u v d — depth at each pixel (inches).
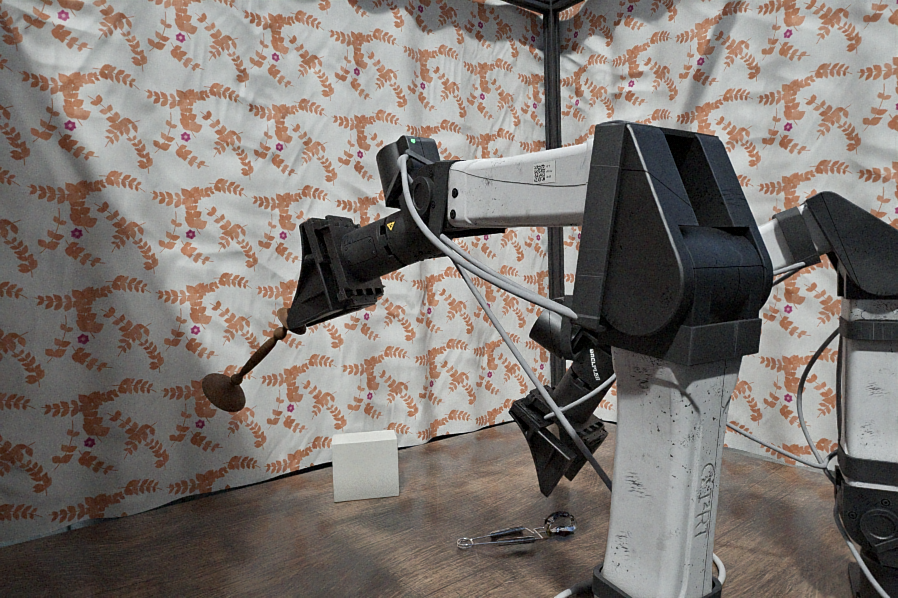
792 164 42.12
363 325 47.80
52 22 35.35
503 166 17.82
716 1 46.07
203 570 30.27
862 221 22.70
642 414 13.90
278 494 40.40
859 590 25.11
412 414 50.61
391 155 23.77
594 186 13.58
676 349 12.59
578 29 57.27
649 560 14.00
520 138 57.49
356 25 47.03
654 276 12.47
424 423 51.26
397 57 49.06
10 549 33.32
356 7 47.01
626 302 13.13
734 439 47.29
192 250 40.16
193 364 40.48
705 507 13.79
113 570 30.56
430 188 20.27
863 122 38.59
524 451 48.17
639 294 12.82
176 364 39.96
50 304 35.49
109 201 36.69
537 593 27.20
